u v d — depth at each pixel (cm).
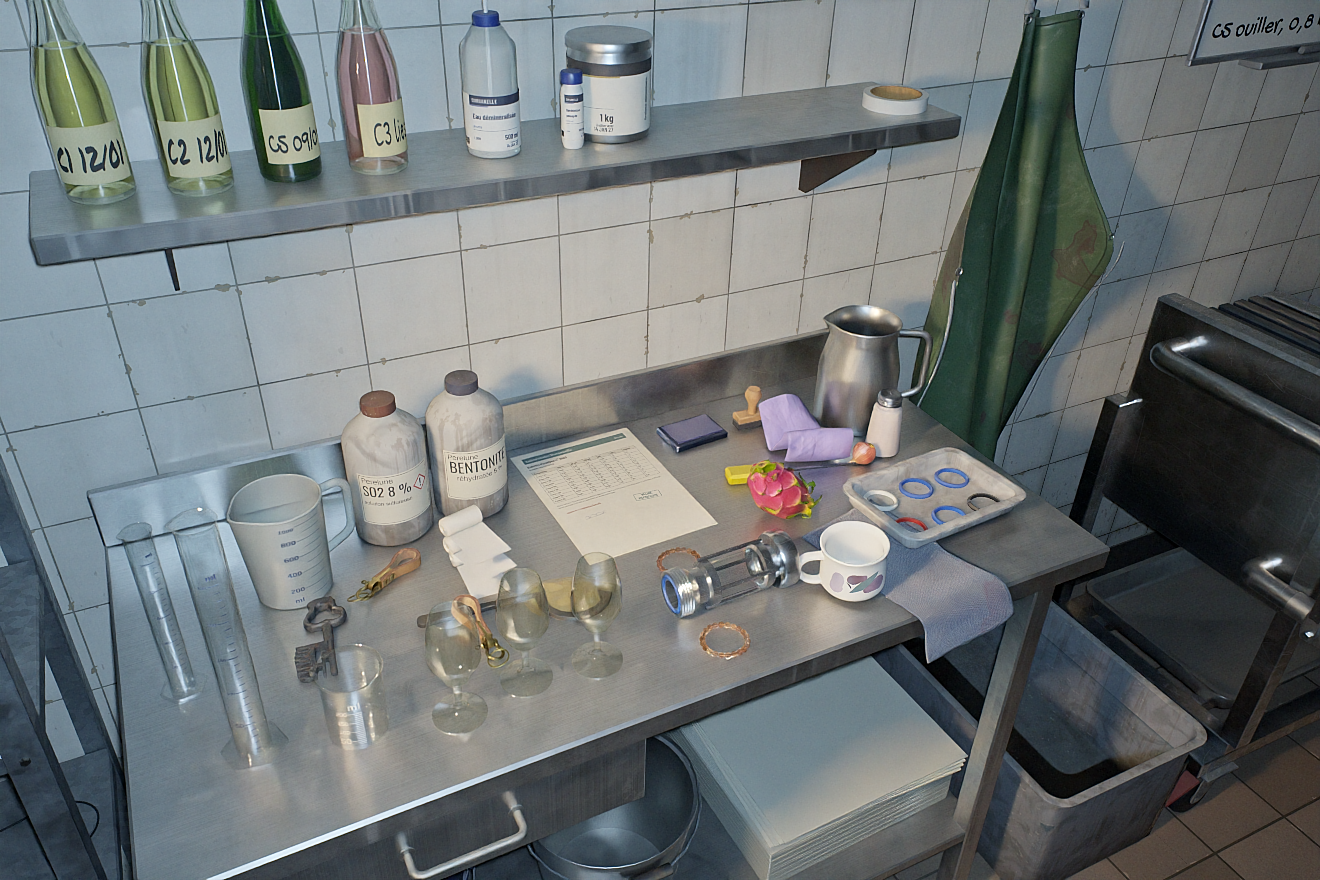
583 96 131.4
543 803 124.0
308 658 126.9
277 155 117.9
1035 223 187.5
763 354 182.7
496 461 149.1
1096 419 244.6
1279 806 221.1
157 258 131.6
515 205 150.0
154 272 132.3
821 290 185.1
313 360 147.9
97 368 135.1
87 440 139.2
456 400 144.4
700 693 124.9
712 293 174.3
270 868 105.8
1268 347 185.5
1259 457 191.4
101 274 129.7
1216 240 230.5
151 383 139.2
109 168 110.9
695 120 146.3
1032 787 184.8
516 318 159.5
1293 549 189.7
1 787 157.1
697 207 164.3
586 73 131.6
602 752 121.0
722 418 178.3
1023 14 174.7
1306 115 222.5
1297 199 236.3
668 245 165.4
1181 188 216.1
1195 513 206.5
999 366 200.3
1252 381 189.2
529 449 168.6
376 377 153.7
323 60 128.8
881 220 183.2
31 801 119.4
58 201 113.0
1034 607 157.5
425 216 144.7
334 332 147.2
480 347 159.1
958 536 152.2
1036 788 184.6
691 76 152.5
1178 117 204.8
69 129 107.5
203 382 142.3
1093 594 236.5
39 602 136.5
